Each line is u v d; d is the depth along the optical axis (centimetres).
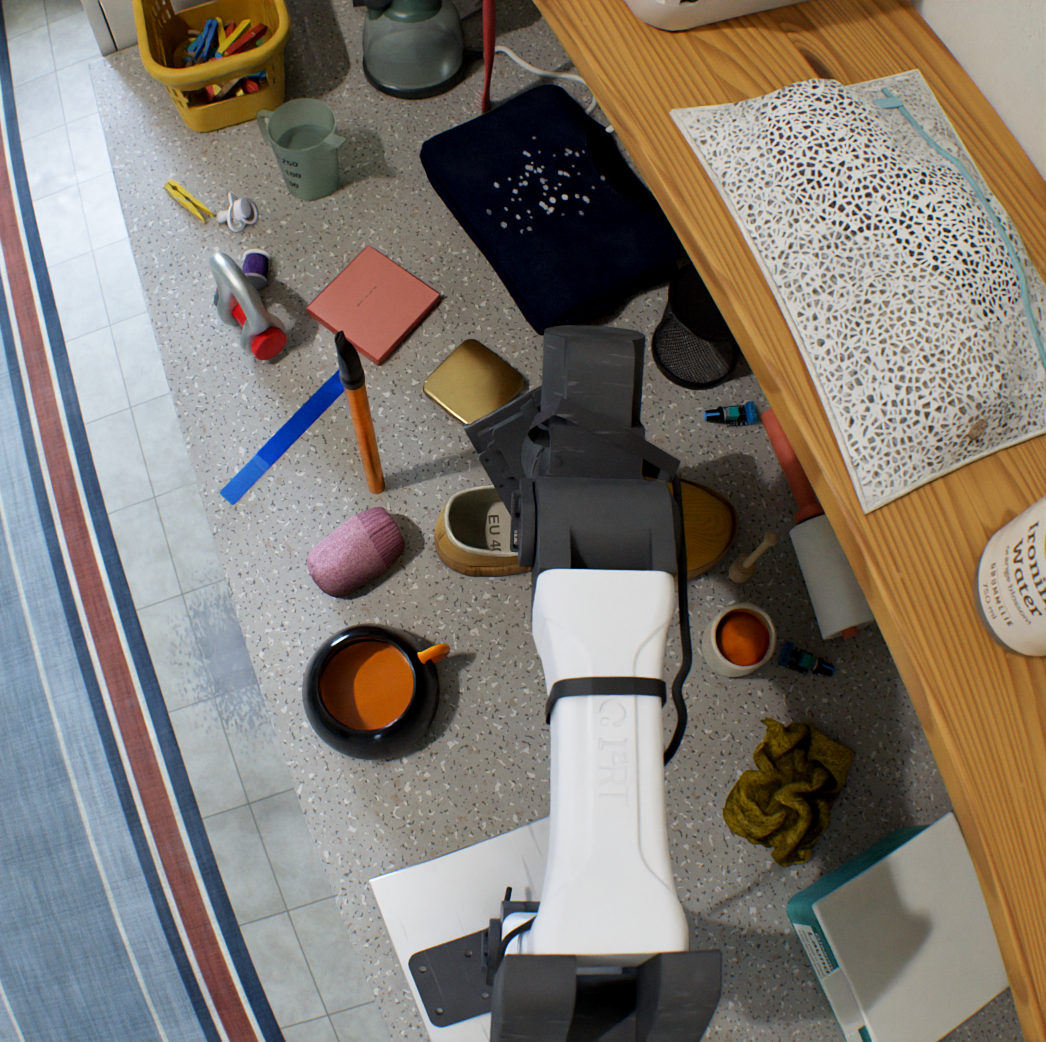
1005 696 44.5
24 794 169.3
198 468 96.8
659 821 41.1
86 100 231.5
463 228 105.3
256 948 159.1
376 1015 154.2
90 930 159.6
